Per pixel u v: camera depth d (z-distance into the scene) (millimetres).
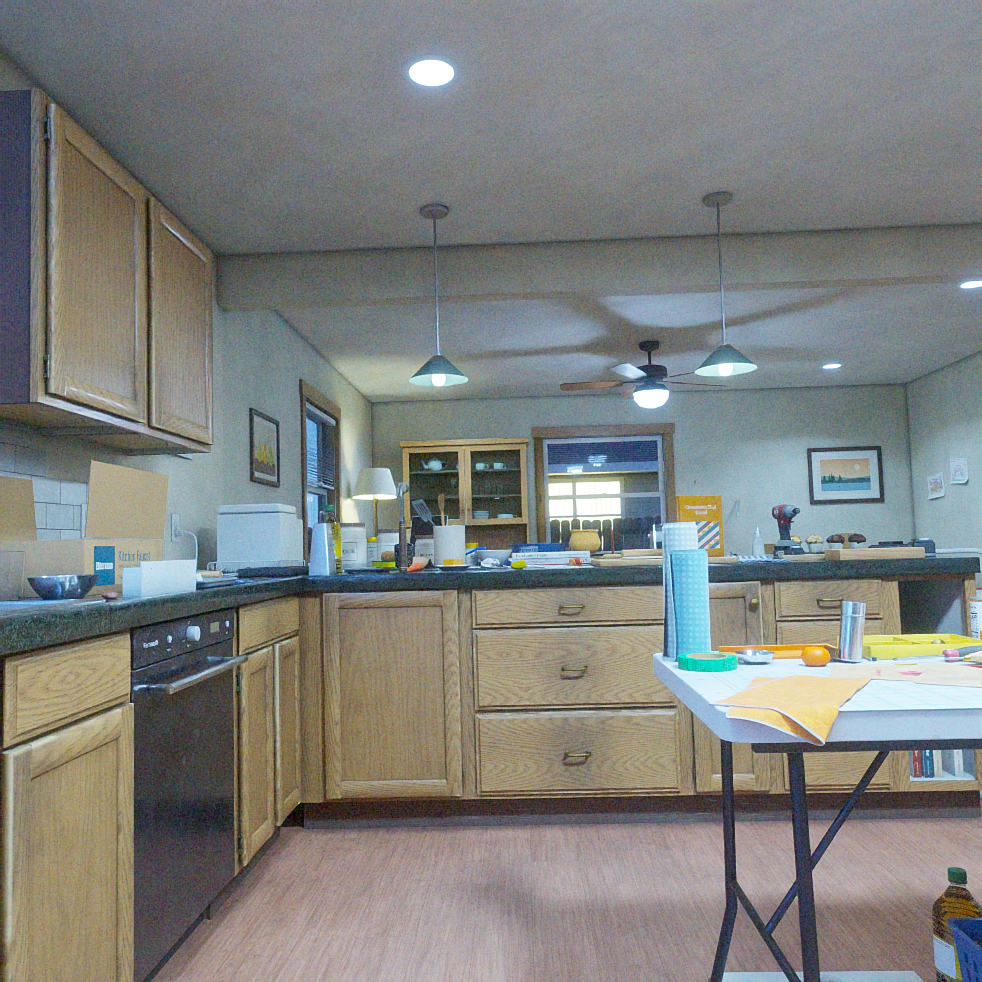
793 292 4868
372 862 2651
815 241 3894
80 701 1477
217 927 2224
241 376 4294
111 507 2020
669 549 1861
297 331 5403
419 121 2792
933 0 2244
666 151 3060
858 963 1941
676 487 7925
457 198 3416
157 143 2892
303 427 5433
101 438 2713
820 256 3888
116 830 1607
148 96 2595
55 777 1406
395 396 7805
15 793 1284
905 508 7837
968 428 6840
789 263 3891
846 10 2274
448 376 3565
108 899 1569
